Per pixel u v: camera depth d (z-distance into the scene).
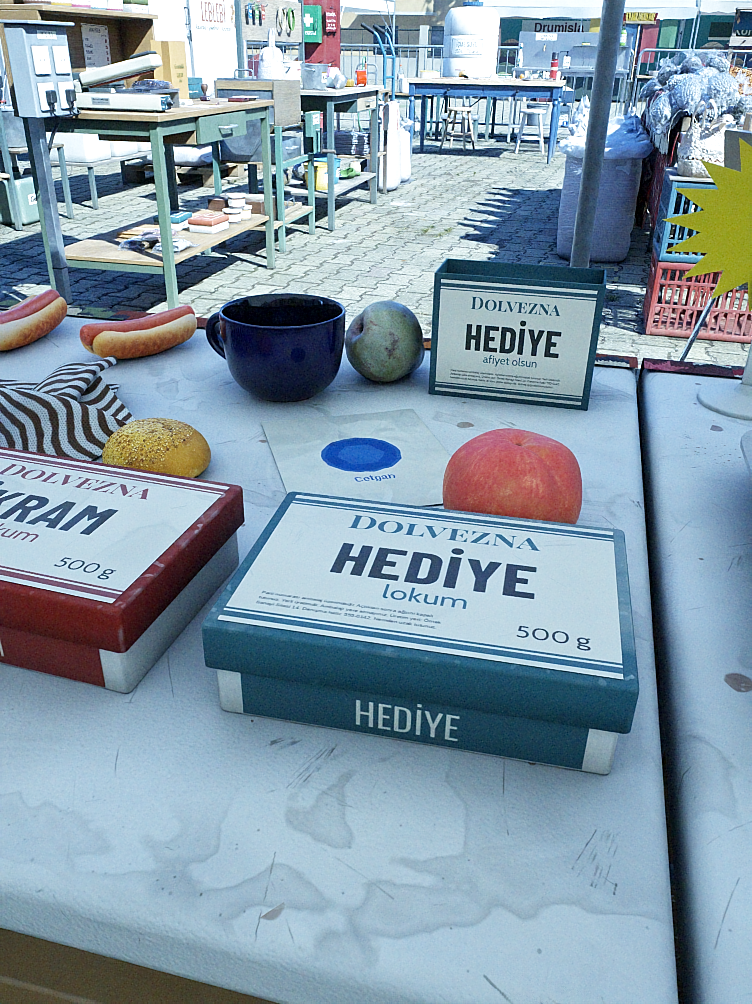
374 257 4.666
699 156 3.116
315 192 5.297
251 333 0.682
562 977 0.282
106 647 0.383
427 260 4.617
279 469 0.615
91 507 0.455
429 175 7.804
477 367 0.736
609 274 4.385
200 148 6.879
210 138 3.430
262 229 4.494
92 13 3.200
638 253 4.865
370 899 0.306
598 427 0.698
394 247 4.910
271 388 0.708
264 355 0.689
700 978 0.290
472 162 8.775
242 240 5.015
